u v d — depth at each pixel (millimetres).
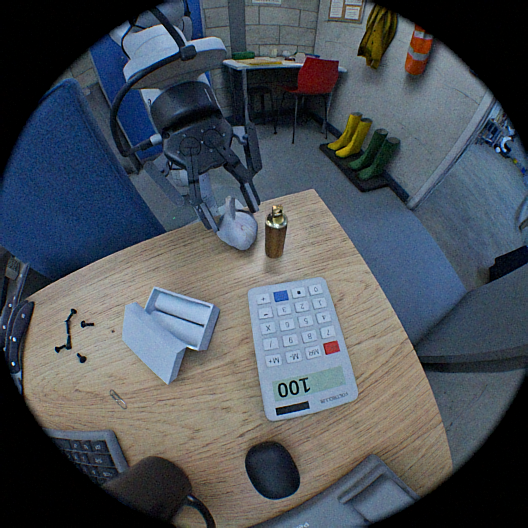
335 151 1533
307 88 1205
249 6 747
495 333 374
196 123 156
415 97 795
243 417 156
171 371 153
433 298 941
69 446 90
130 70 76
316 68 1028
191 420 152
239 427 151
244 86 1117
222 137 172
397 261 1057
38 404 114
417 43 430
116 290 214
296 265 235
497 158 2697
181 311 187
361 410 157
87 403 142
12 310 162
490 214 1380
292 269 232
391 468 118
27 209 179
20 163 114
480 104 415
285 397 151
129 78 80
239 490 116
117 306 204
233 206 199
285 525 80
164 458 125
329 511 86
